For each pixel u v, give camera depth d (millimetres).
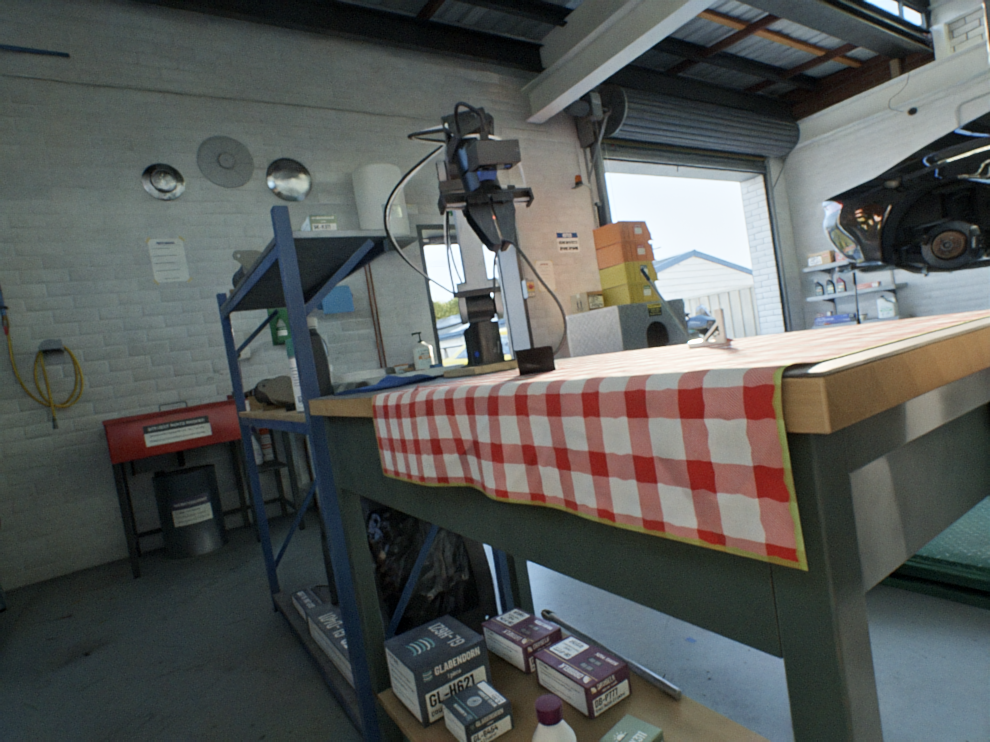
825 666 343
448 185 1110
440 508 783
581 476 470
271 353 4040
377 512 1524
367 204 4173
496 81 5238
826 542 332
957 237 3842
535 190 5427
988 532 1722
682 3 3909
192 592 2675
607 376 446
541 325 5387
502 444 561
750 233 7856
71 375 3394
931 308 6700
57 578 3270
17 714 1787
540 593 2088
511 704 1111
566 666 1103
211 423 3262
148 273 3642
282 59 4173
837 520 339
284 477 4047
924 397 416
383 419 834
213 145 3868
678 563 432
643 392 400
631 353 935
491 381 728
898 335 443
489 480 587
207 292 3828
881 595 1690
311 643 1808
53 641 2336
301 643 1903
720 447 350
